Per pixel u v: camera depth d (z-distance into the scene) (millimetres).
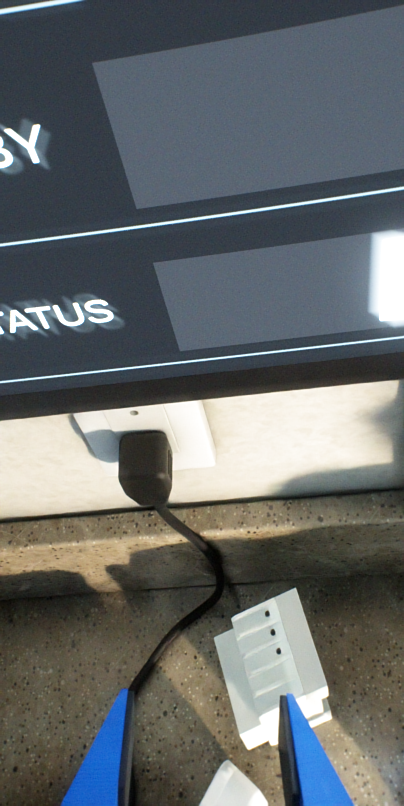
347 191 208
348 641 584
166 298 242
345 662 579
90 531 553
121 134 193
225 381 280
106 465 482
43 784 586
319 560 574
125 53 176
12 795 587
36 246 225
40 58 177
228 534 537
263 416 457
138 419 435
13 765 595
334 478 519
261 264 230
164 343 261
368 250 225
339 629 588
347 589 598
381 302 244
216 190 207
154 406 425
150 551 561
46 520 562
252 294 240
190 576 600
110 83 181
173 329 254
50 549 557
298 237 221
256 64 177
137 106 186
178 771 572
